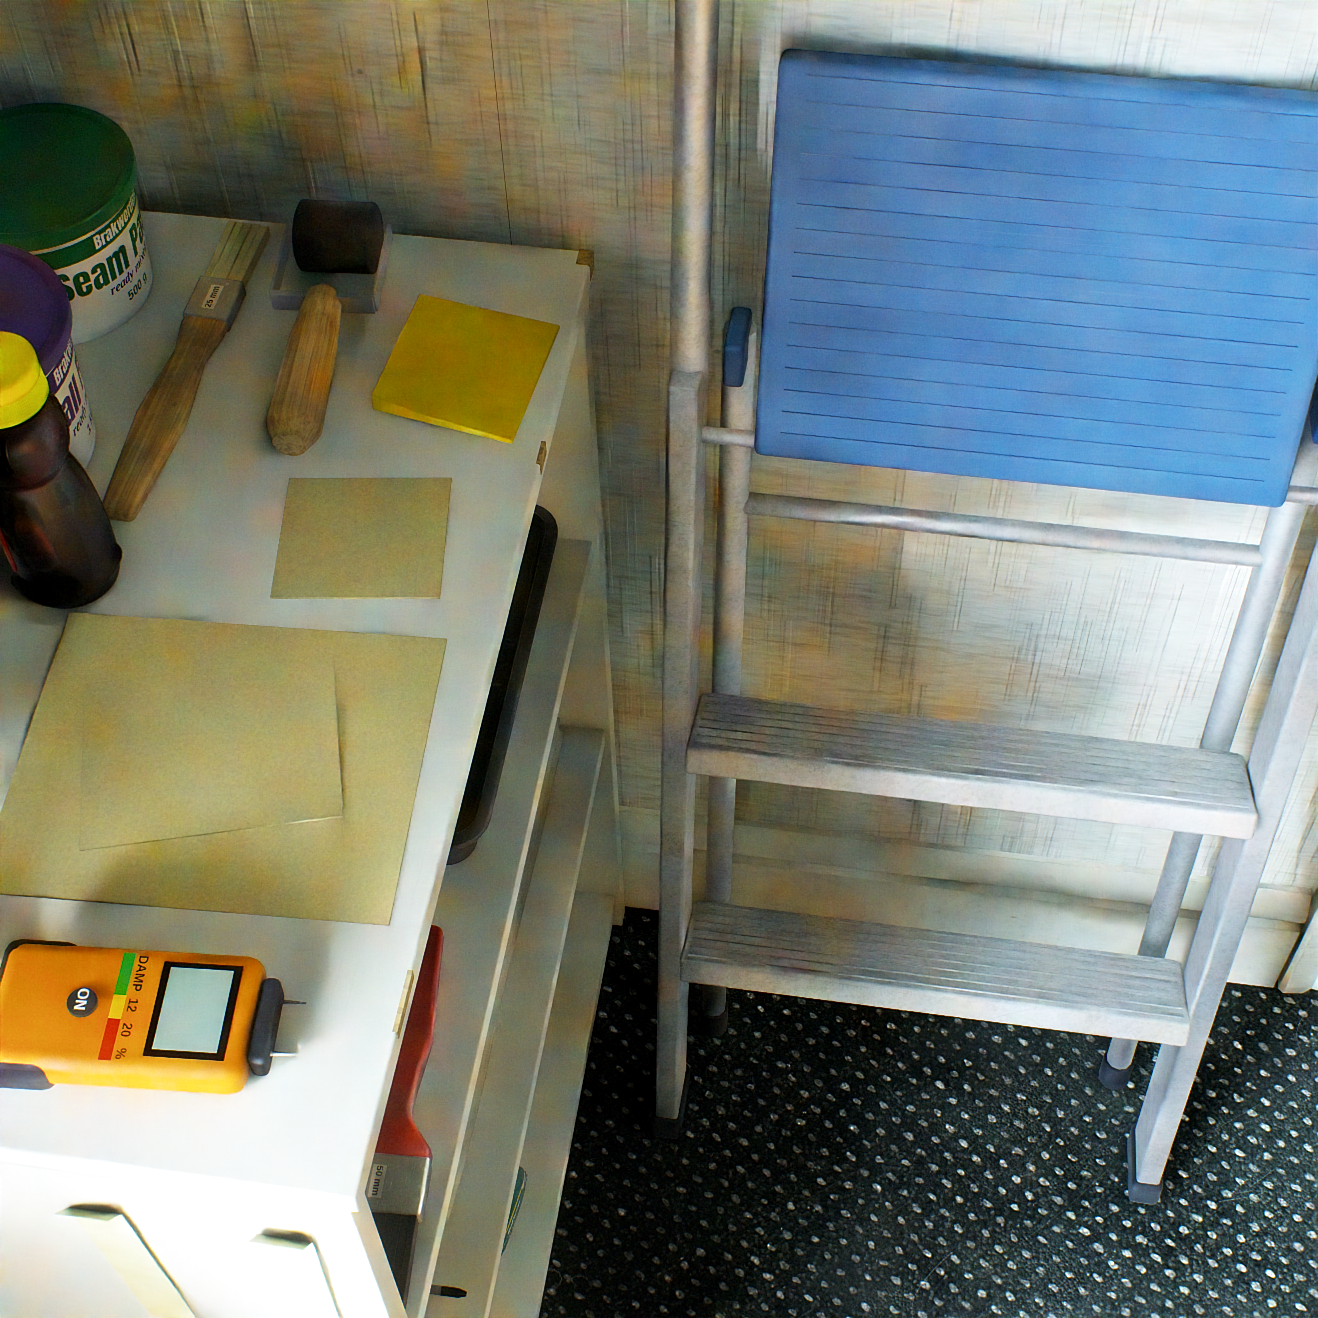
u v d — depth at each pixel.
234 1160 0.831
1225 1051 1.677
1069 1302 1.554
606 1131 1.643
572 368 1.212
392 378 1.080
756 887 1.708
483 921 1.169
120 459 1.052
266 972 0.882
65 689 0.974
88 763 0.947
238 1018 0.846
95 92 1.146
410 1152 1.071
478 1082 1.322
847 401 1.129
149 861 0.916
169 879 0.910
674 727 1.304
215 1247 0.895
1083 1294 1.557
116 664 0.983
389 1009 0.871
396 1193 1.056
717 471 1.323
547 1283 1.569
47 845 0.922
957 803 1.288
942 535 1.340
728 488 1.247
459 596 1.006
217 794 0.935
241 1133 0.838
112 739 0.955
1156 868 1.624
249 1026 0.847
